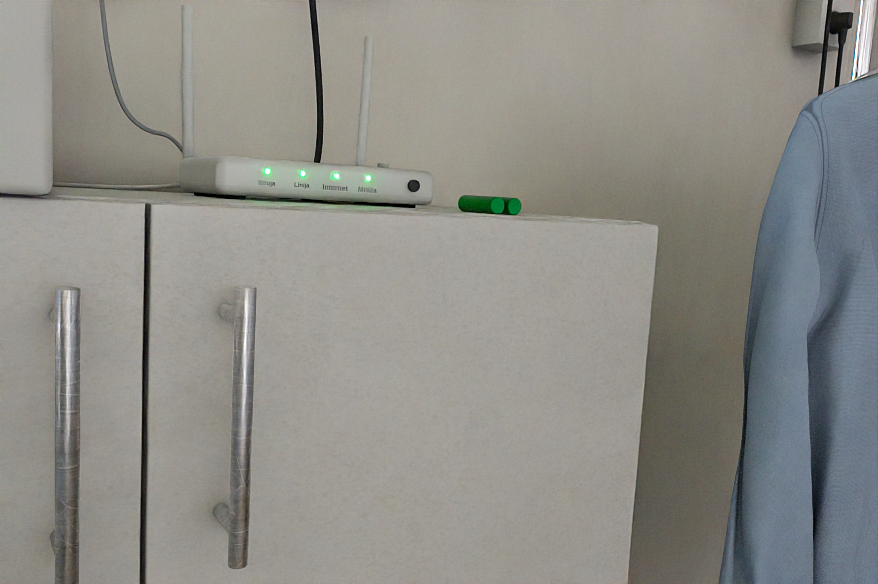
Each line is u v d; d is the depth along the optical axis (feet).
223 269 1.592
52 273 1.430
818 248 2.334
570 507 2.185
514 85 3.502
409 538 1.915
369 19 3.102
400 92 3.213
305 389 1.720
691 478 4.483
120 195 1.746
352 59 3.086
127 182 2.712
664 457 4.340
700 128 4.157
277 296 1.660
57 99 2.568
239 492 1.519
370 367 1.798
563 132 3.681
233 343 1.623
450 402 1.927
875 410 2.464
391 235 1.783
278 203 1.879
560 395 2.112
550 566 2.174
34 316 1.423
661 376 4.244
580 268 2.092
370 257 1.762
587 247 2.096
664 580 4.473
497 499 2.044
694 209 4.212
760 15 4.289
